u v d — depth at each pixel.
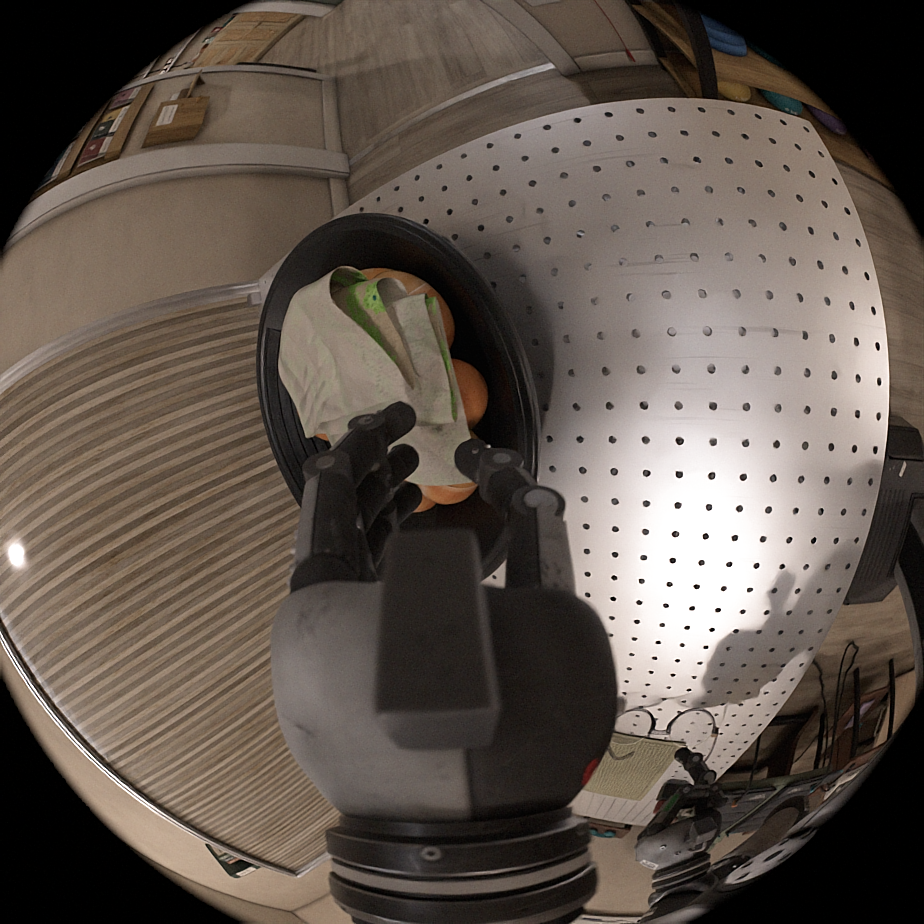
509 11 0.245
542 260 0.233
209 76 0.369
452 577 0.050
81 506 0.248
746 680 0.236
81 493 0.249
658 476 0.244
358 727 0.050
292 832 0.405
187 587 0.384
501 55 0.601
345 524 0.100
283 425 0.405
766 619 0.214
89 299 0.478
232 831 0.282
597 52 0.405
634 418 0.240
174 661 0.342
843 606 0.635
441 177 0.242
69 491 0.231
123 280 0.571
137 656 0.289
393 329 0.194
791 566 0.191
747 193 0.124
